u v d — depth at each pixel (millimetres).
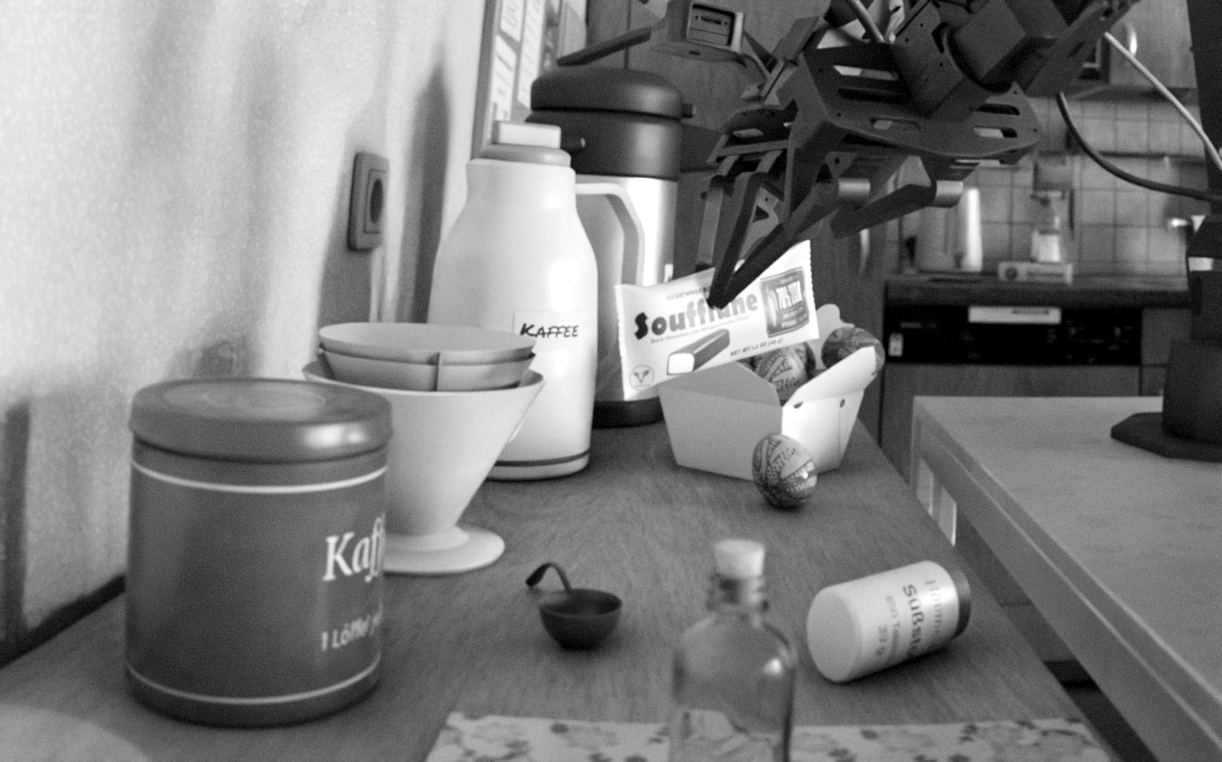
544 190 841
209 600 358
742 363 867
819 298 2380
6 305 411
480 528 636
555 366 800
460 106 1279
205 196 609
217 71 621
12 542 405
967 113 529
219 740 342
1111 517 627
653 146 1068
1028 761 378
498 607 517
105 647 400
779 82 663
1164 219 3086
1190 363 850
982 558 2309
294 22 742
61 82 453
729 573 328
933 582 490
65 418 454
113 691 362
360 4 888
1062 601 563
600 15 2443
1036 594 612
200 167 602
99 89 487
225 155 636
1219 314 886
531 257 809
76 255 468
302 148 769
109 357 497
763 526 705
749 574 328
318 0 788
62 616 439
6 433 406
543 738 378
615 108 1056
